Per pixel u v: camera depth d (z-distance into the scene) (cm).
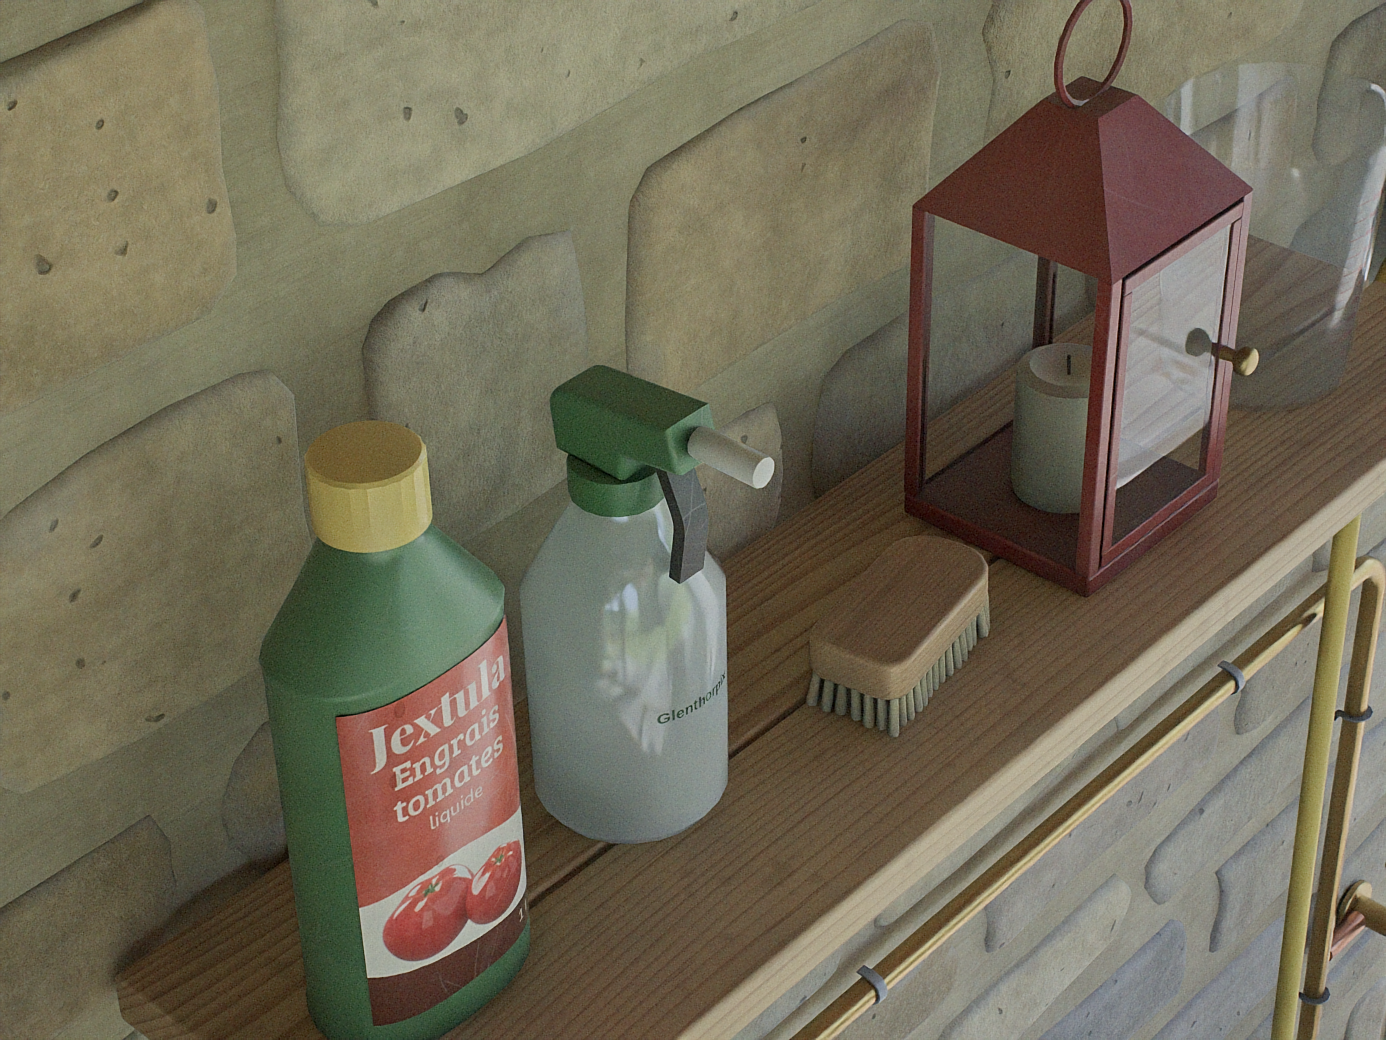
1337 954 222.7
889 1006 162.8
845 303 131.5
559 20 107.3
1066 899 178.2
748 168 120.5
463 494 114.0
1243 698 187.2
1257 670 180.0
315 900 100.0
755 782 116.6
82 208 92.6
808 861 112.5
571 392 105.0
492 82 105.8
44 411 95.7
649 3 111.1
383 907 99.3
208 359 100.8
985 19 131.3
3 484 95.6
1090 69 139.6
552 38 107.5
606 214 115.1
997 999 174.5
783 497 134.3
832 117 124.2
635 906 110.5
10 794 101.9
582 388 105.0
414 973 101.7
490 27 104.5
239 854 113.0
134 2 92.0
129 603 101.7
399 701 94.6
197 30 93.7
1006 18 132.2
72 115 90.9
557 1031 104.9
